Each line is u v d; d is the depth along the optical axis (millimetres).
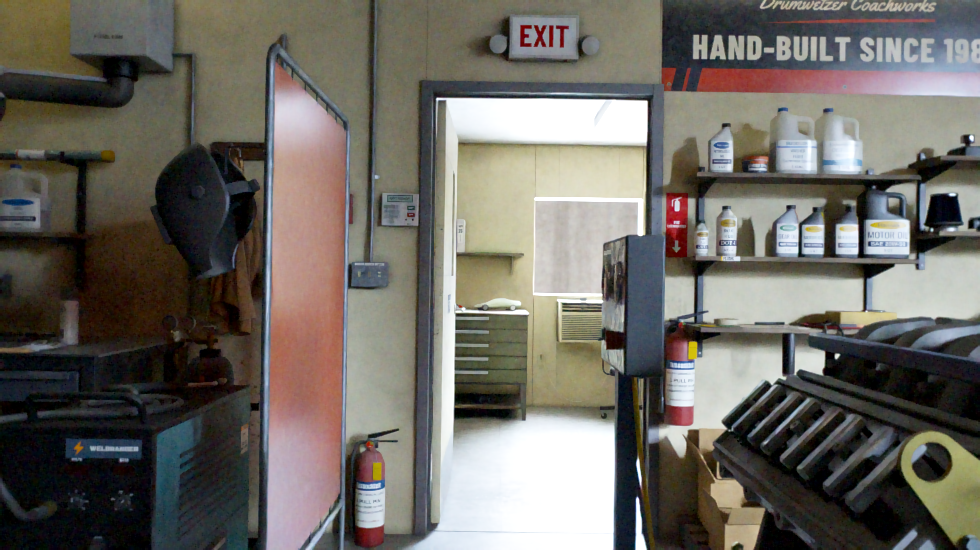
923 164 3279
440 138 3577
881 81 3449
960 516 638
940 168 3294
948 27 3450
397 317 3445
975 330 918
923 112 3450
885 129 3450
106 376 2826
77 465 1962
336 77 3450
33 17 3450
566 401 6941
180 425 2134
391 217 3414
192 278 3445
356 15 3451
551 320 6944
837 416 842
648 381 3445
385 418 3443
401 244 3446
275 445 2041
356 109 3449
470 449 5155
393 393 3443
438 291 3573
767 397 1020
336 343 2802
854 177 3188
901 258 3224
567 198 6969
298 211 2239
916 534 654
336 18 3451
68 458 1964
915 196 3448
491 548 3278
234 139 3448
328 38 3450
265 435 1933
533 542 3361
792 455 842
